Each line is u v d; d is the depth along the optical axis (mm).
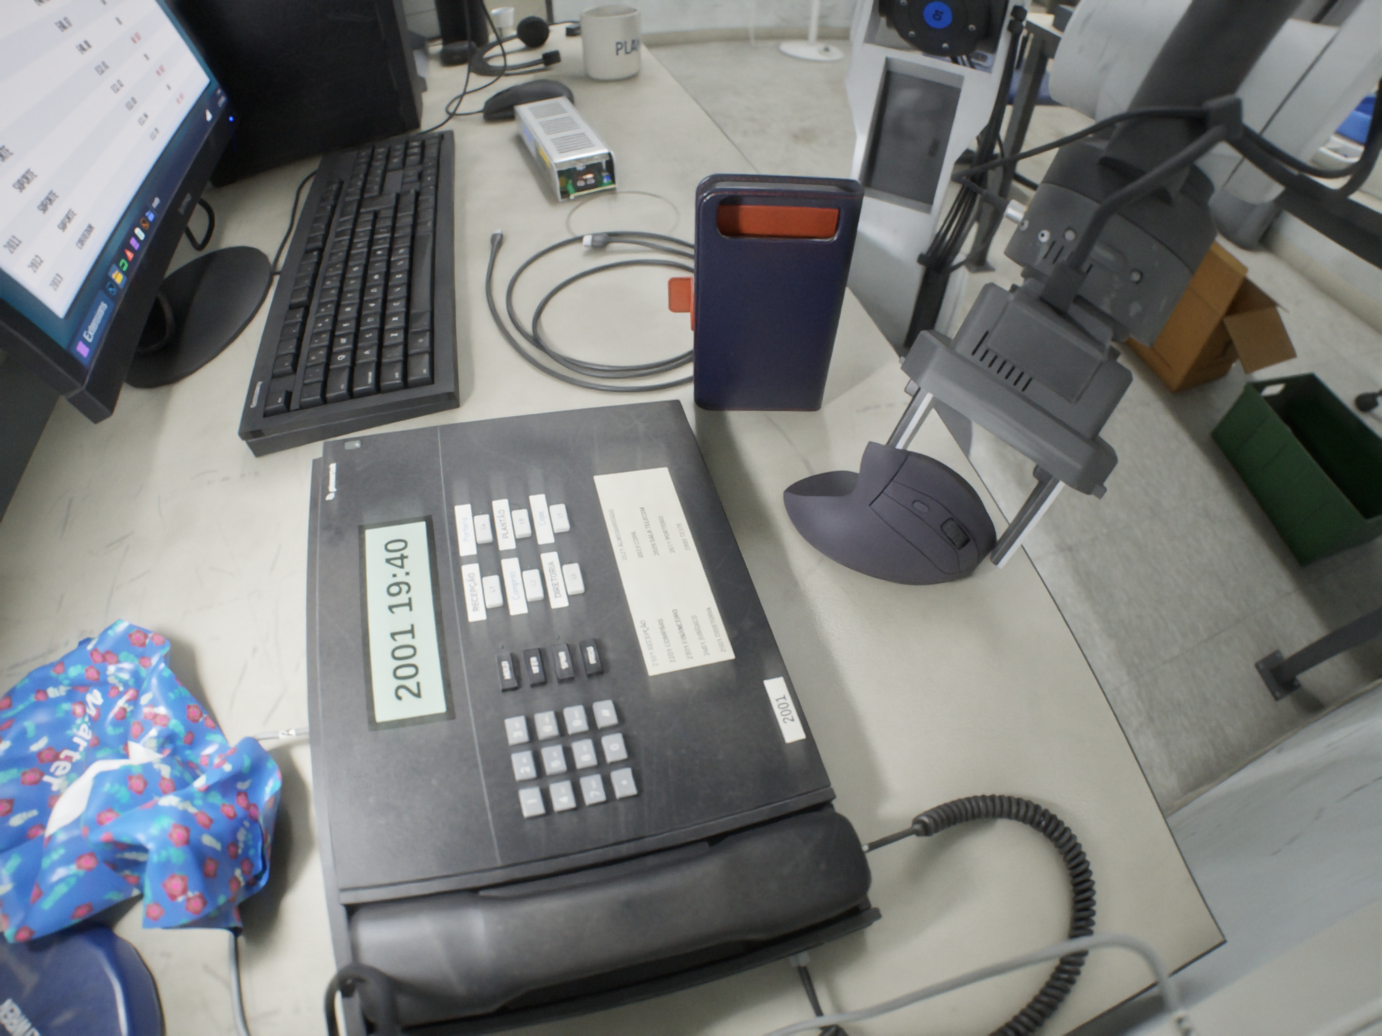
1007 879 272
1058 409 293
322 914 257
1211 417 1493
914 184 678
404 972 186
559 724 275
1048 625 349
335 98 636
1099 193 241
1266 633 1134
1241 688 1067
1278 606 1170
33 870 229
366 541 310
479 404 437
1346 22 202
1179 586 1203
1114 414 1477
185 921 204
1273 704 1044
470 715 270
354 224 532
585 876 243
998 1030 228
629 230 557
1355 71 189
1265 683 1069
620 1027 238
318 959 245
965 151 2056
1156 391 1535
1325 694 1050
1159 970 133
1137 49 221
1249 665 1094
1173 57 193
